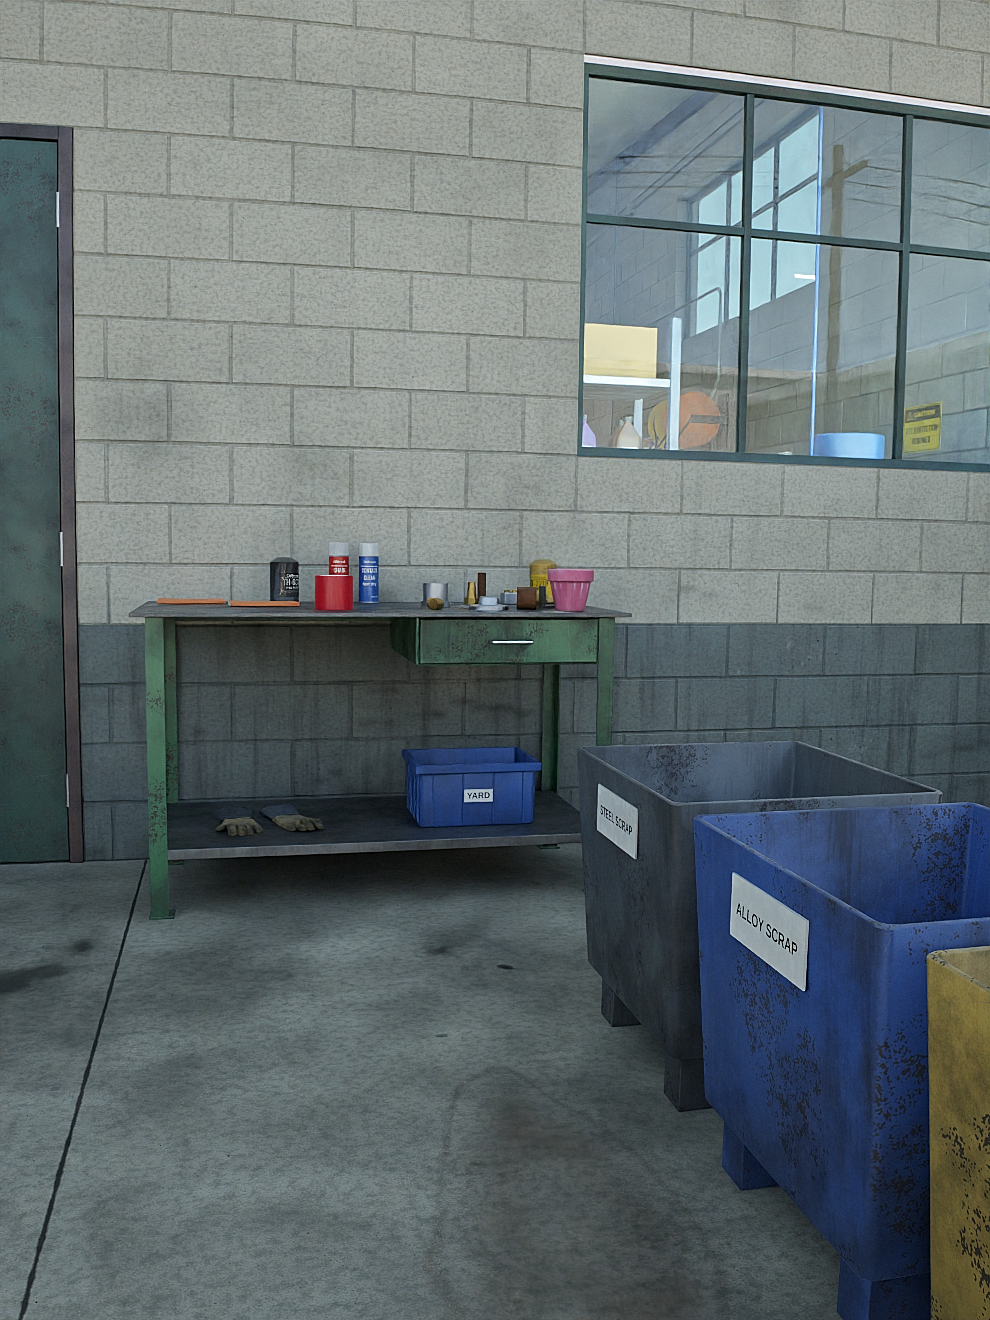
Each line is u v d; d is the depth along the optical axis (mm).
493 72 3810
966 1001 1188
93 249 3592
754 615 4226
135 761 3789
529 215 3889
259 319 3729
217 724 3837
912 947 1364
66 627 3683
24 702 3689
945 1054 1232
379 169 3762
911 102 4215
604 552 4073
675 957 2066
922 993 1378
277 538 3816
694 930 2061
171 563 3752
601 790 2398
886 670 4372
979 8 4177
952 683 4445
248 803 3818
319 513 3838
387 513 3888
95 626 3719
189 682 3803
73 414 3621
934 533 4358
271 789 3900
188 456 3725
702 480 4127
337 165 3730
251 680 3846
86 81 3532
